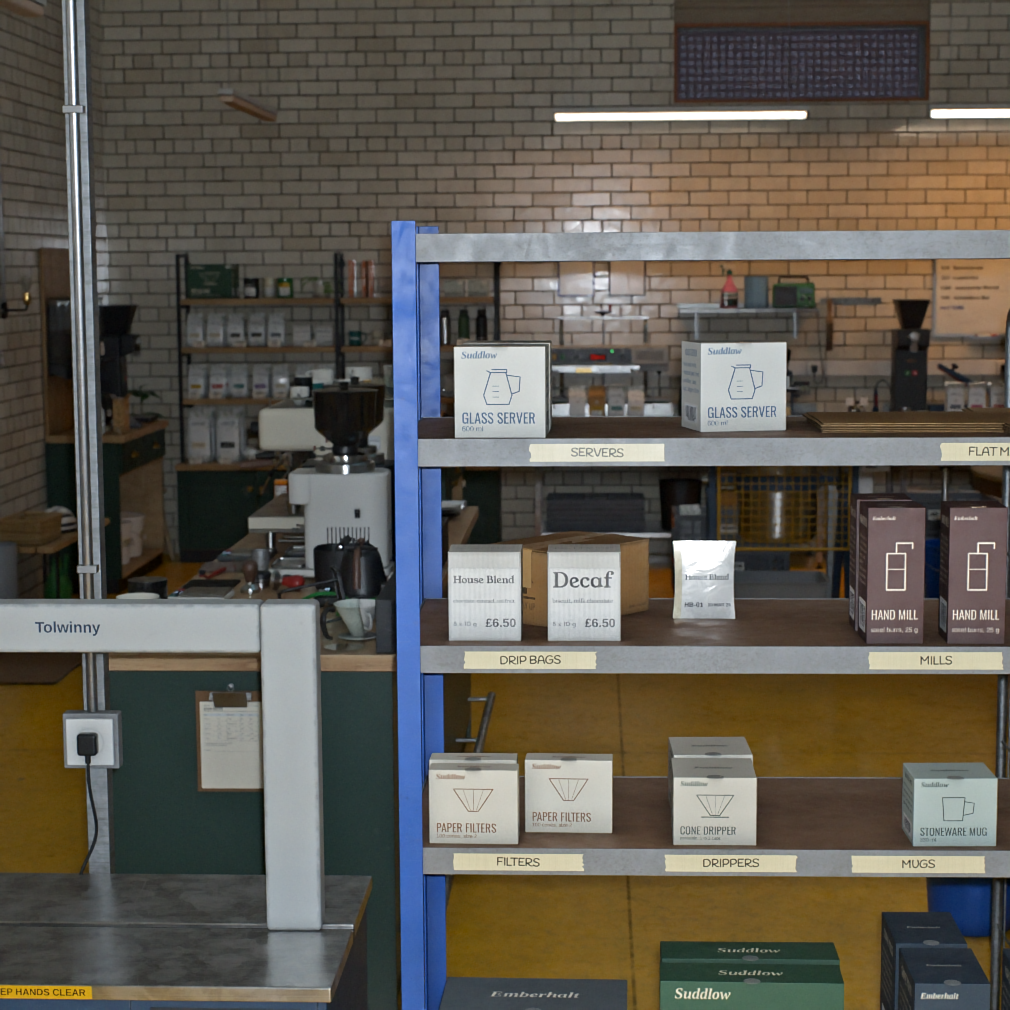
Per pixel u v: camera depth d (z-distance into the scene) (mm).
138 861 4920
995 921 4336
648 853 3068
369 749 4860
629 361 12443
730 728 8111
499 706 8546
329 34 12733
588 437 3026
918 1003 3104
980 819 3066
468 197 12815
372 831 4884
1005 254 2938
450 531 7070
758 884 6068
